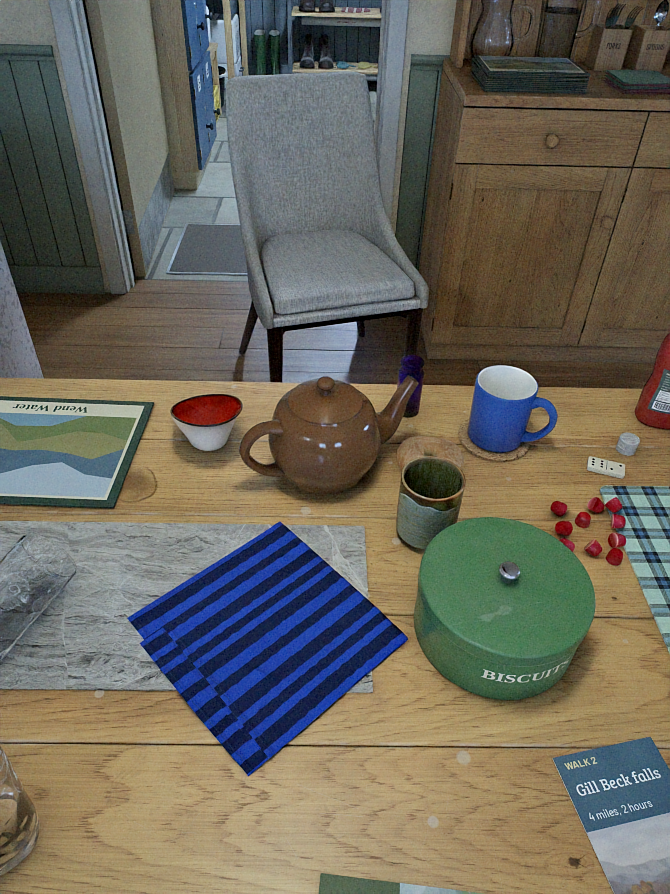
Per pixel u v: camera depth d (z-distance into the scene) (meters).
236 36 5.095
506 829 0.558
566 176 2.008
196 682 0.648
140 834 0.549
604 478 0.887
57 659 0.666
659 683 0.663
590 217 2.099
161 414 0.969
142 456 0.899
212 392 1.012
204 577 0.743
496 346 2.430
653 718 0.635
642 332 2.363
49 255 2.677
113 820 0.557
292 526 0.807
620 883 0.529
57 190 2.507
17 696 0.638
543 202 2.067
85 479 0.856
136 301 2.740
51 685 0.644
